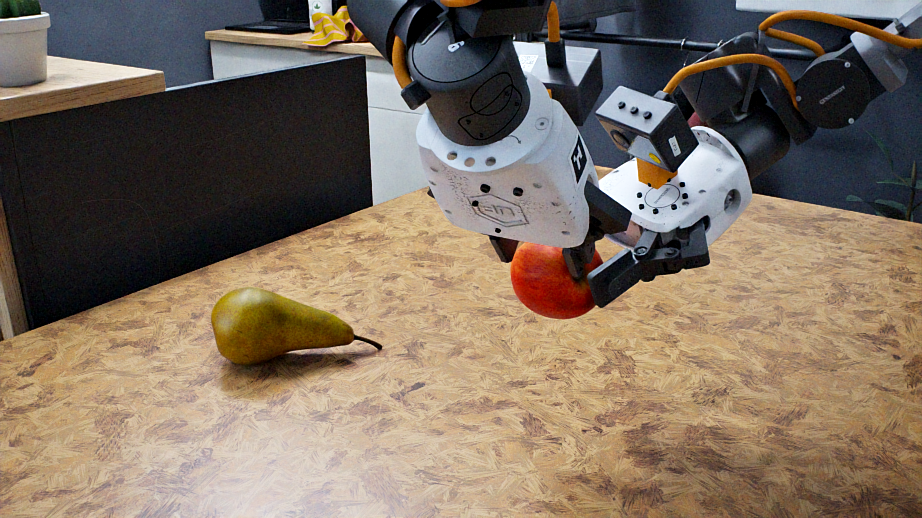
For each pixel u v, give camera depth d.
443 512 0.621
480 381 0.800
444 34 0.449
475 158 0.485
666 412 0.745
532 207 0.519
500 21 0.418
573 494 0.639
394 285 1.016
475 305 0.960
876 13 1.860
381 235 1.180
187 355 0.854
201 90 1.096
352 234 1.186
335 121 1.298
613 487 0.646
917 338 0.869
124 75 1.018
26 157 0.932
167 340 0.886
